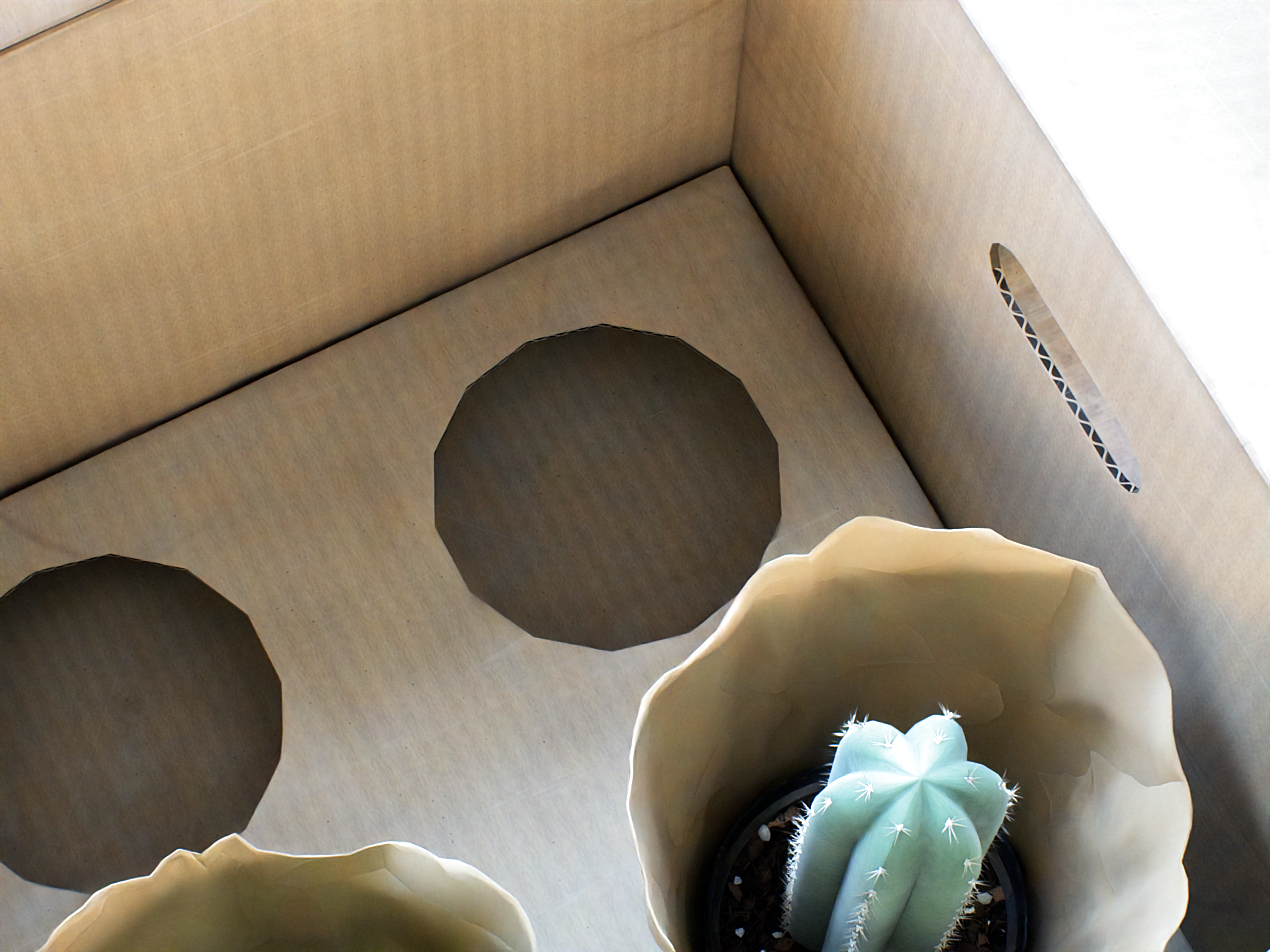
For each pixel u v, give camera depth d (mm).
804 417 1063
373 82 928
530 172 1034
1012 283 1161
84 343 985
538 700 1024
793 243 1080
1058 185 817
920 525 1049
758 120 1051
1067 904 955
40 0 811
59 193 893
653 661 1029
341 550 1043
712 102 1057
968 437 992
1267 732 852
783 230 1085
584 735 1019
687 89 1038
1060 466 919
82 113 861
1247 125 857
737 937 978
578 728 1020
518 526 1116
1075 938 937
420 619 1034
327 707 1022
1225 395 783
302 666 1027
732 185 1097
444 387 1066
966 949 972
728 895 984
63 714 1086
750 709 947
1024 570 875
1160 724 865
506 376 1138
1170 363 798
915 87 888
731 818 1005
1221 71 866
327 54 900
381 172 981
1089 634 881
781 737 978
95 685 1090
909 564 885
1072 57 833
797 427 1061
